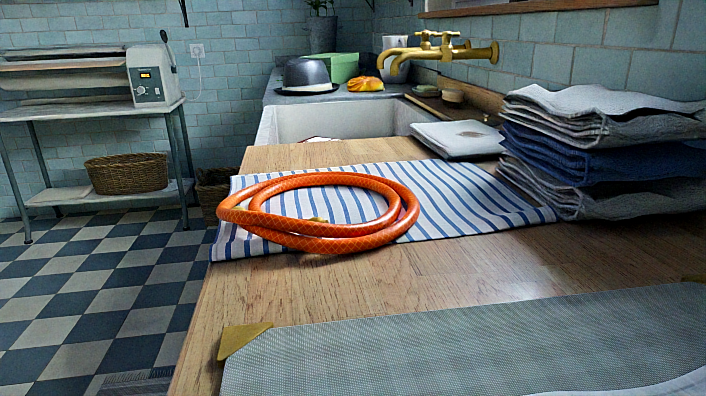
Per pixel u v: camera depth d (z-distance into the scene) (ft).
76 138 9.478
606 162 1.628
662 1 2.139
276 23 9.194
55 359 5.512
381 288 1.410
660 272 1.440
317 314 1.295
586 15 2.688
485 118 3.561
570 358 1.060
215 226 9.074
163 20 8.892
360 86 5.462
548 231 1.744
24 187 9.698
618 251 1.578
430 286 1.411
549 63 3.108
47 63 7.918
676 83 2.100
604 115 1.562
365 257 1.601
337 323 1.216
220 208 1.808
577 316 1.208
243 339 1.159
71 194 8.992
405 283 1.432
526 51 3.397
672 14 2.089
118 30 8.850
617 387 0.973
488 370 1.033
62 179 9.746
